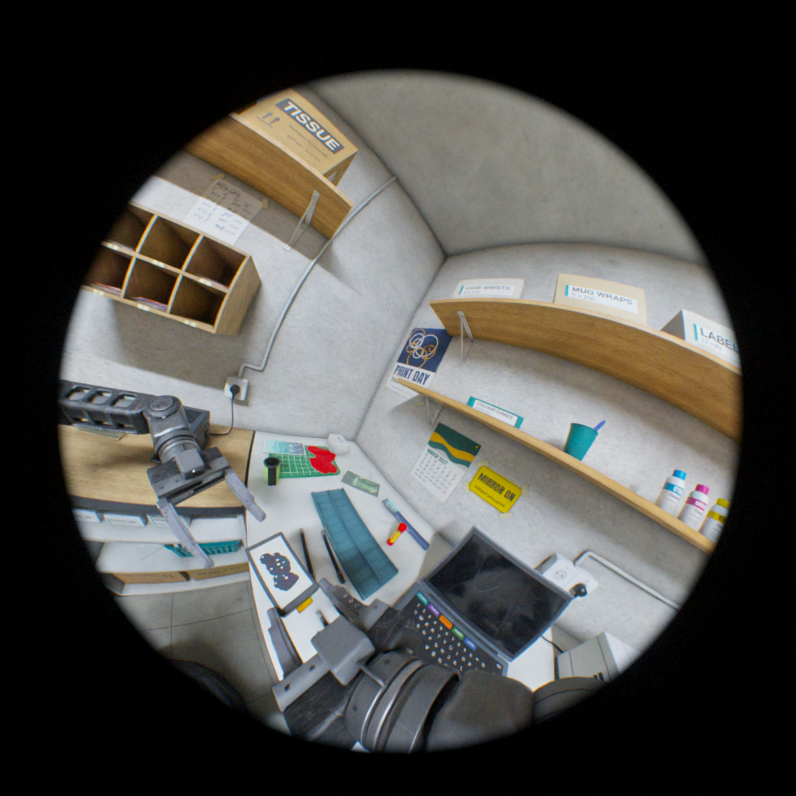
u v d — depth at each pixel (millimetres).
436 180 266
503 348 467
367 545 326
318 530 304
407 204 417
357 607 77
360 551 293
